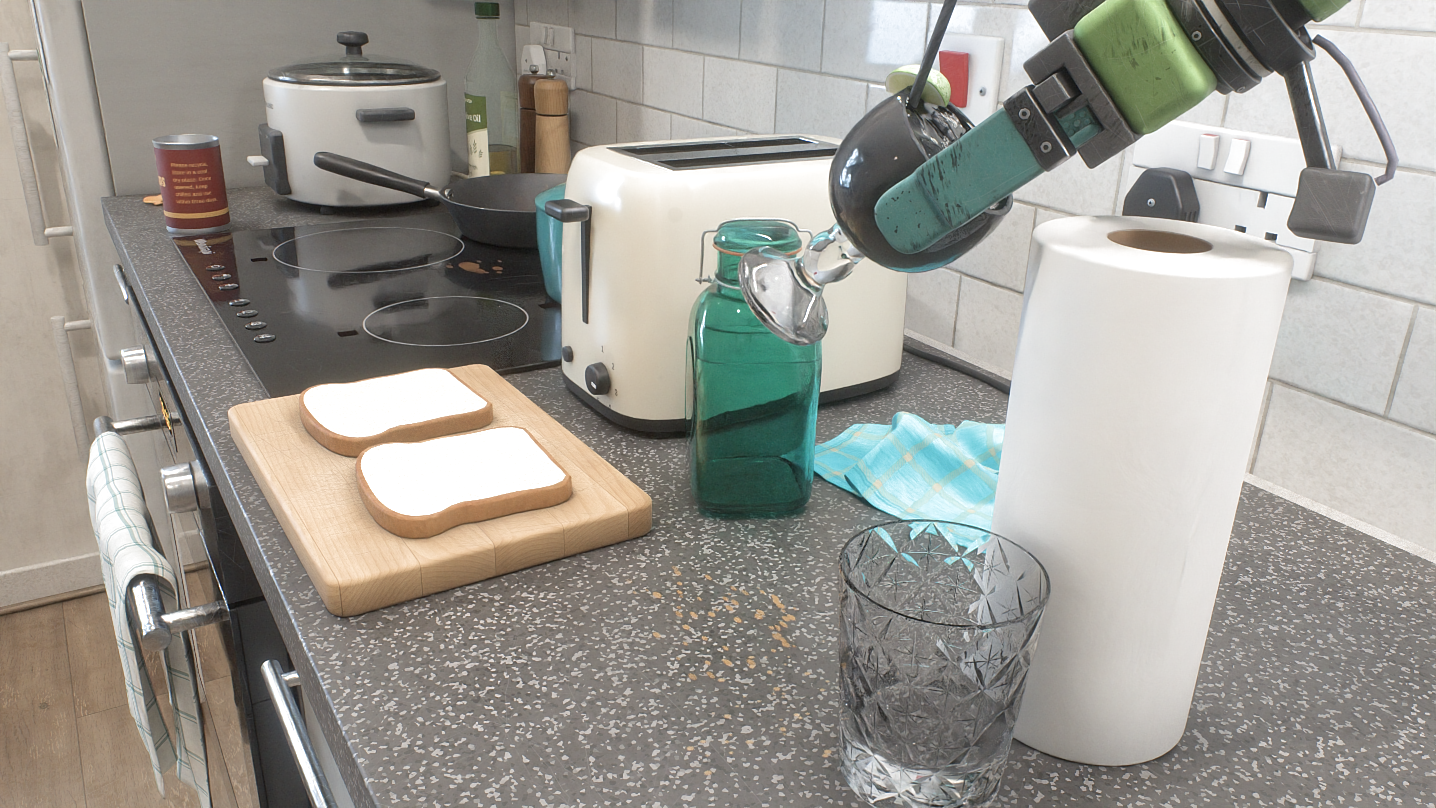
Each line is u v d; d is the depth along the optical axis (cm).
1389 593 62.7
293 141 139.8
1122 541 44.0
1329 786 47.4
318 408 73.9
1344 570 64.9
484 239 127.7
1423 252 64.0
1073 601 45.7
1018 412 46.3
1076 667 46.6
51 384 207.1
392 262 120.1
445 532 61.3
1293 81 40.0
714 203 74.5
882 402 87.7
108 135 147.0
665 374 77.5
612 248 76.1
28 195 188.1
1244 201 71.9
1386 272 65.9
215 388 86.0
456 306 105.8
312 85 136.8
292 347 93.5
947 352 99.5
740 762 47.7
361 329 98.5
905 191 45.0
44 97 191.4
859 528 67.9
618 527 64.7
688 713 50.7
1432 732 51.1
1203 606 46.2
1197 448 42.4
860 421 83.9
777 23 113.3
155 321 101.8
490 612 57.9
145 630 87.0
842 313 83.3
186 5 146.7
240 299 105.2
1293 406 72.5
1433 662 56.4
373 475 64.8
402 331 98.4
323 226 134.6
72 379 201.3
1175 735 48.9
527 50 160.9
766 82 116.7
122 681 195.9
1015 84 87.8
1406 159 63.9
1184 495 43.1
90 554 220.1
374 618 57.1
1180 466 42.6
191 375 88.4
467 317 102.7
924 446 71.4
